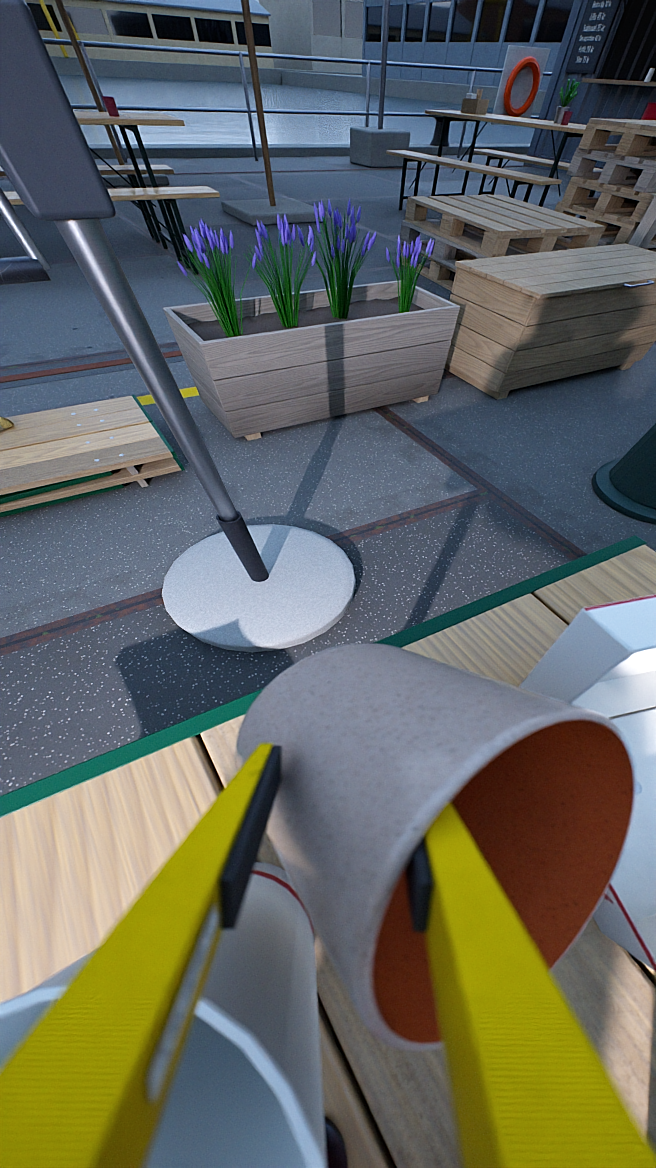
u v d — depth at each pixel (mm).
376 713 81
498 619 266
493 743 64
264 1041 71
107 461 1246
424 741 69
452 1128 137
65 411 1411
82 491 1285
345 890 58
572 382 1991
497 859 106
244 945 97
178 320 1278
